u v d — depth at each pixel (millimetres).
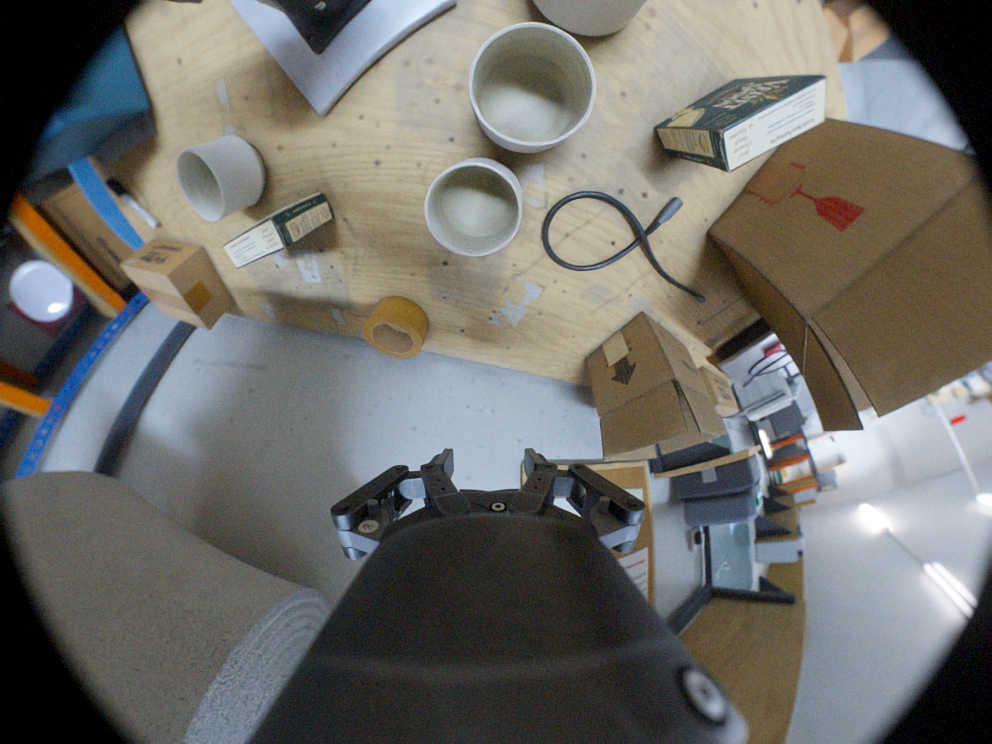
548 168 130
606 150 105
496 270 241
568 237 195
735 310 232
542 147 92
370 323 255
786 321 94
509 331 343
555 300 280
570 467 114
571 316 306
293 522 174
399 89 57
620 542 61
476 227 179
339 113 59
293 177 92
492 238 173
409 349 317
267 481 180
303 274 206
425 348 385
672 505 440
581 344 365
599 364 358
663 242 176
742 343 271
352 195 135
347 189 127
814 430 1311
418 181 138
